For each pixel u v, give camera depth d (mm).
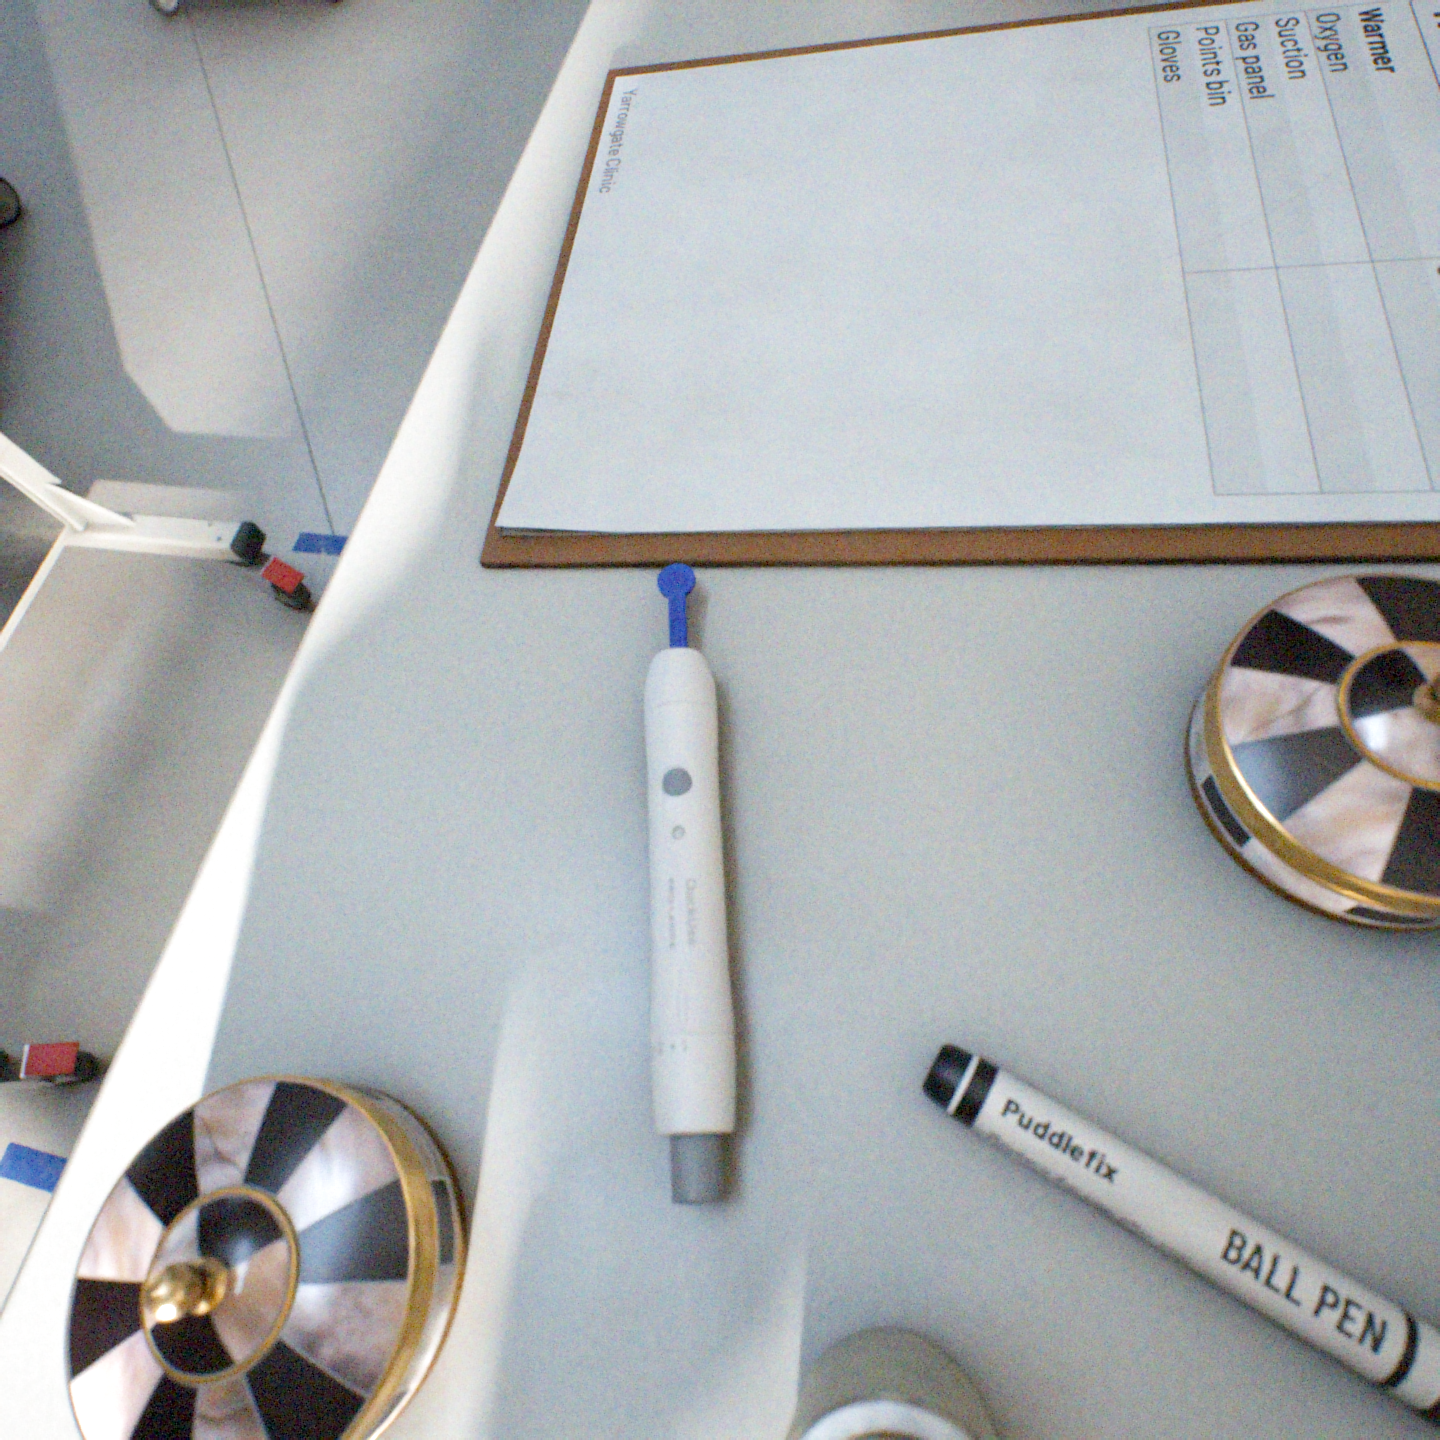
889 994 187
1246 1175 164
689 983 178
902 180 286
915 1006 185
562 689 232
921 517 230
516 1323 173
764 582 236
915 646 220
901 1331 161
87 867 1307
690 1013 175
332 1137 169
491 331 295
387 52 2131
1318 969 176
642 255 292
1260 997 176
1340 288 239
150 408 1722
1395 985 173
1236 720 175
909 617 224
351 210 1886
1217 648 207
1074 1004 181
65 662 1483
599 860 211
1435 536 207
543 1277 176
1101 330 246
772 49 335
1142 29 297
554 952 203
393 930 212
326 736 238
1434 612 175
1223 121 273
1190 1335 155
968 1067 168
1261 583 212
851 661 222
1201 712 190
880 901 196
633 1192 180
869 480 238
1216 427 227
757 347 266
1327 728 168
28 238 2050
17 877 1320
